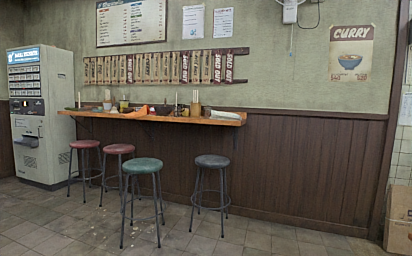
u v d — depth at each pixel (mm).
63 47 2269
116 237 1449
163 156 2003
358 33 1362
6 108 2377
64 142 2193
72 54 2193
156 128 1990
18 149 2174
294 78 1540
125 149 1791
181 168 1954
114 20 1983
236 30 1634
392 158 1387
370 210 1472
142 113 1627
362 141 1439
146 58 1904
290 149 1612
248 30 1604
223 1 1637
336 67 1434
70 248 1304
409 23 1251
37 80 1928
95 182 2335
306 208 1625
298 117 1564
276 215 1700
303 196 1622
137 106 2009
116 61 2019
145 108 1629
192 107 1701
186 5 1742
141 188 2125
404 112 1327
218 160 1516
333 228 1563
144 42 1904
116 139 2170
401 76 1294
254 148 1704
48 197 1984
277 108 1607
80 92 2261
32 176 2145
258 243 1445
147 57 1900
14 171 2502
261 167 1705
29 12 2399
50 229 1488
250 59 1628
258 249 1385
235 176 1788
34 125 2027
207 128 1818
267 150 1673
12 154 2478
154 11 1831
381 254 1323
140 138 2066
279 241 1471
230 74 1665
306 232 1585
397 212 1335
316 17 1437
